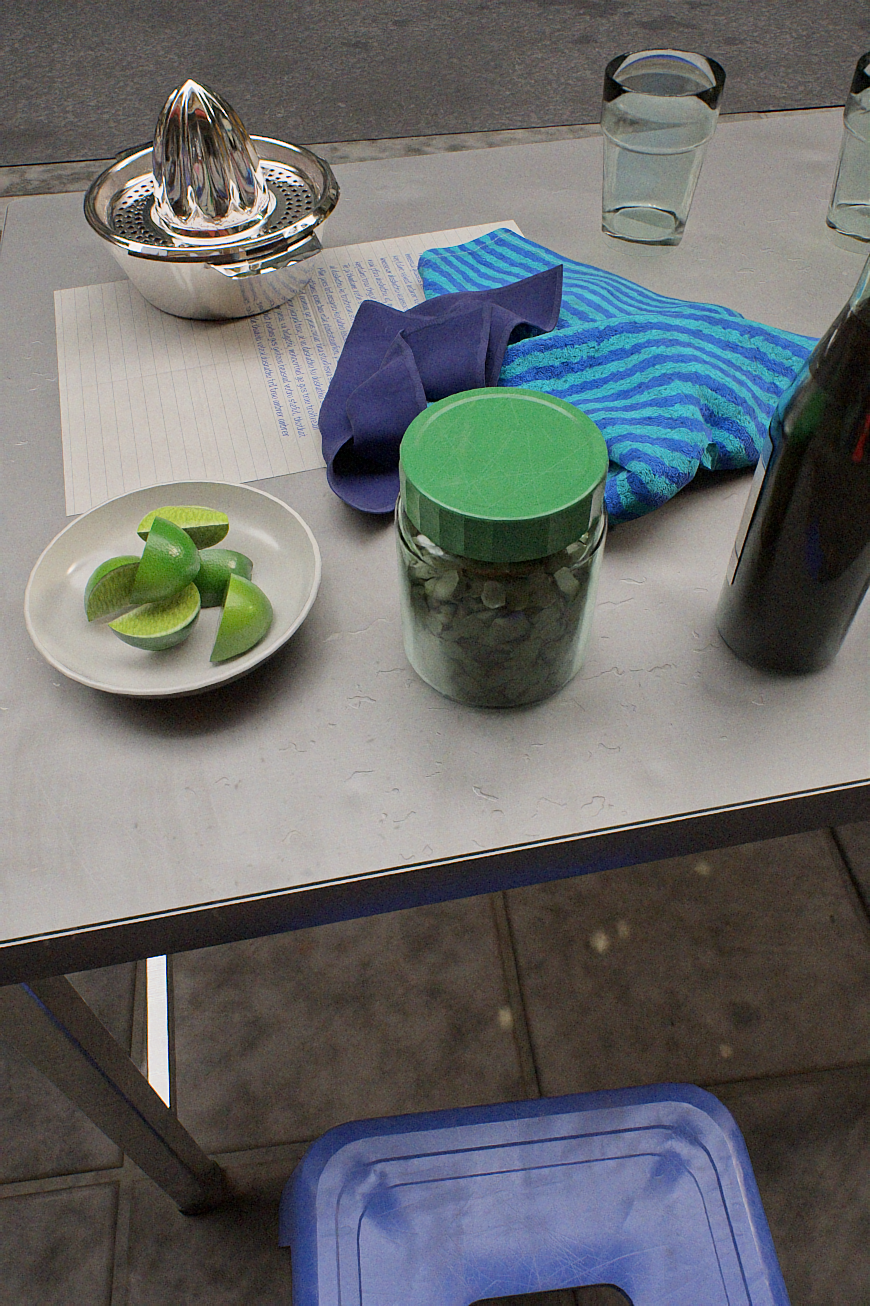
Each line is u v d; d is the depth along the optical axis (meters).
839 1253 0.680
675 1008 0.787
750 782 0.384
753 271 0.618
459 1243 0.461
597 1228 0.464
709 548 0.465
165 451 0.516
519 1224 0.465
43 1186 0.717
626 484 0.441
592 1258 0.456
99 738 0.402
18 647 0.433
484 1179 0.478
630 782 0.385
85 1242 0.691
